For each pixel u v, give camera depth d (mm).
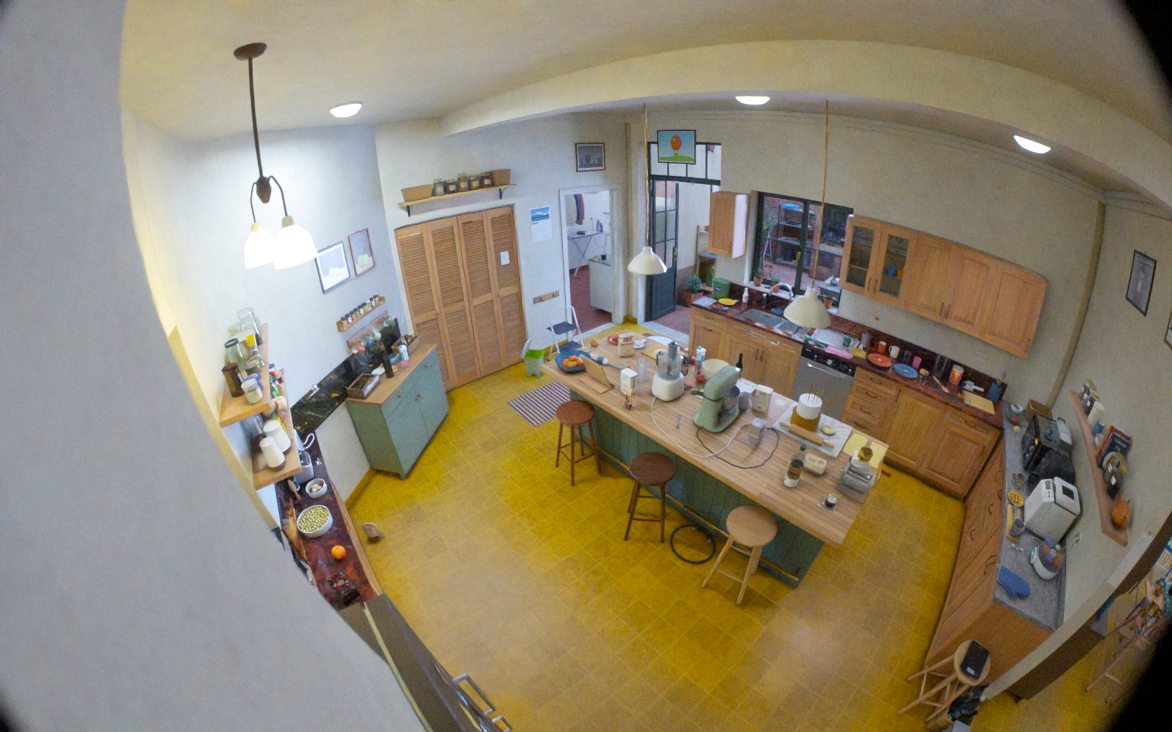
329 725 162
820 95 1190
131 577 77
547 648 2125
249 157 1958
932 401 2575
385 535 2951
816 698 1515
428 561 2742
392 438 3289
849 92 1038
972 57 587
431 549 2844
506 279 4854
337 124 2676
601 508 3167
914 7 502
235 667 114
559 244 5087
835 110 2601
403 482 3508
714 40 1295
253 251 1050
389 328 3835
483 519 3119
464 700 840
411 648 636
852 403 3282
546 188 4672
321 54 1023
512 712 1738
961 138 1959
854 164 2975
